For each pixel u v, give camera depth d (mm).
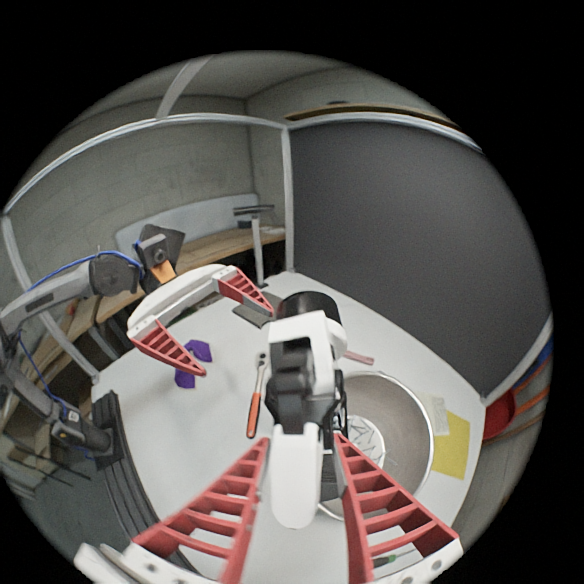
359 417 372
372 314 641
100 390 470
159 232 190
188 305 218
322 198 531
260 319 631
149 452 339
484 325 235
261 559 162
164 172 730
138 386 484
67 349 363
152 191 781
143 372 523
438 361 440
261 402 435
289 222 714
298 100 327
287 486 69
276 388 85
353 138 246
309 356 98
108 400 404
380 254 495
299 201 621
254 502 55
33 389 115
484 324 234
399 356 484
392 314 580
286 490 69
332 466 112
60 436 154
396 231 392
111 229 750
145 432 377
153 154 564
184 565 120
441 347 430
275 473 75
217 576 118
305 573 122
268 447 93
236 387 471
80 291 145
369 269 570
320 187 500
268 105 454
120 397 453
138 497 222
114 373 525
